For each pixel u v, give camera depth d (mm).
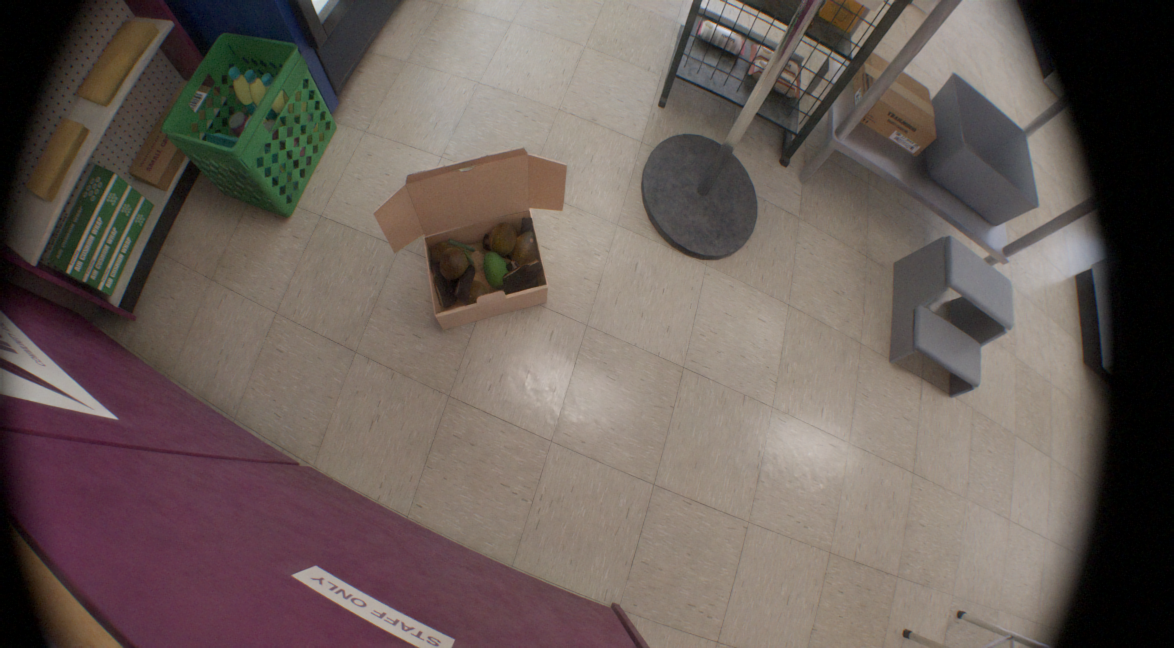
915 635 958
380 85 1294
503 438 1074
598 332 1147
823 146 1153
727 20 1279
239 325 1095
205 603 275
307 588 402
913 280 1144
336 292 1132
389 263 1158
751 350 1162
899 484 1100
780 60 755
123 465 387
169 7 915
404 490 1032
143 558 270
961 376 1064
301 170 1199
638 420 1103
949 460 1125
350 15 1124
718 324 1173
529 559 1014
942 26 1650
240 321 1098
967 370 1058
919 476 1109
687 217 1207
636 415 1105
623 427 1097
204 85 1135
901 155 1105
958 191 1068
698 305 1181
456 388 1094
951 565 1051
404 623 440
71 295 966
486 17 1383
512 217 1112
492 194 1009
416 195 931
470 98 1295
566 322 1148
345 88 1287
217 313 1098
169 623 227
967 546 1065
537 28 1381
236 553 381
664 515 1054
